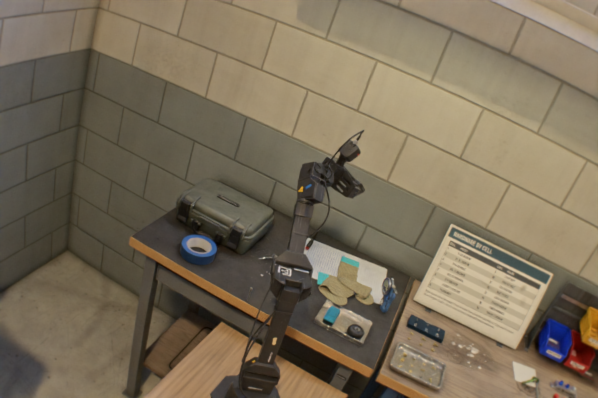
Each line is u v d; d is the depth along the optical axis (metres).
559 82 1.516
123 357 2.247
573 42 1.451
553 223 1.690
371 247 1.998
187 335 2.228
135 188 2.351
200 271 1.602
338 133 1.876
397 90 1.735
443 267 1.811
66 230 2.639
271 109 1.941
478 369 1.598
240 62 1.915
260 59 1.881
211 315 2.467
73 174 2.486
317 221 2.046
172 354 2.102
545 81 1.533
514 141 1.645
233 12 1.848
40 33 1.815
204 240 1.690
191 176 2.199
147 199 2.347
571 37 1.138
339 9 1.702
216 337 1.547
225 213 1.725
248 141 2.029
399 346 1.577
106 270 2.655
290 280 1.197
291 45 1.816
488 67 1.590
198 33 1.934
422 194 1.841
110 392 2.053
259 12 1.812
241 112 1.993
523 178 1.678
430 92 1.695
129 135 2.250
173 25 1.961
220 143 2.082
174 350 2.125
